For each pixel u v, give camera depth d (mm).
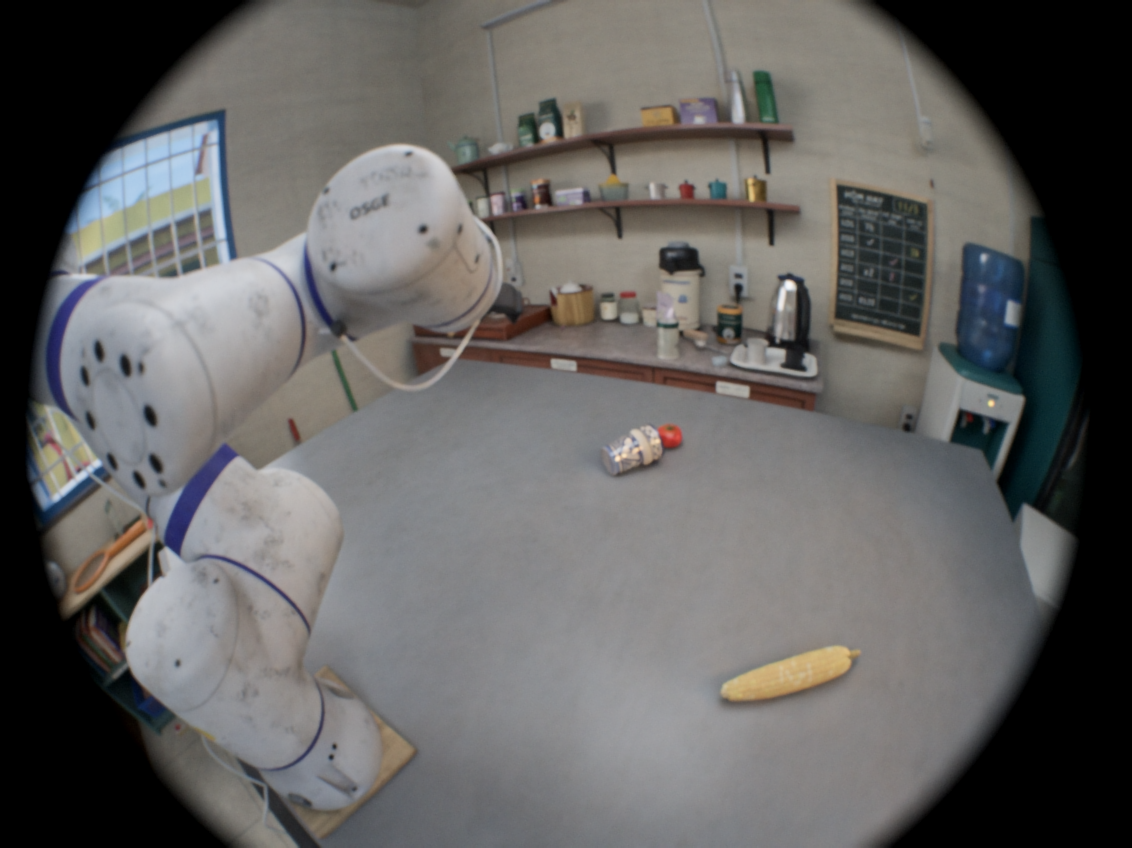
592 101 1368
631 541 674
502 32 1314
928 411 1061
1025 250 611
